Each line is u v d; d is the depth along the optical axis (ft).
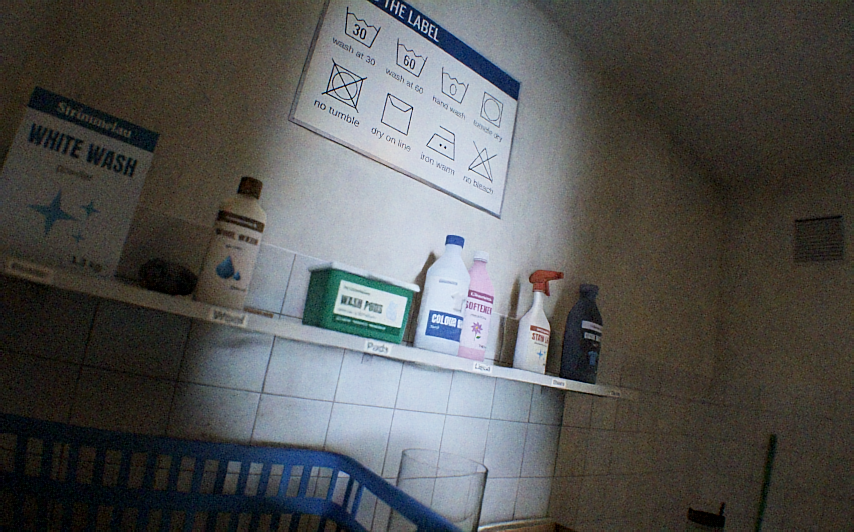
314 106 3.074
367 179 3.315
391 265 3.401
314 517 2.910
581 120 4.978
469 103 3.944
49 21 2.139
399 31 3.533
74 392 2.169
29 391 2.036
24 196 1.656
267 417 2.774
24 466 1.663
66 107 1.759
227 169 2.729
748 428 6.131
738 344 6.590
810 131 5.466
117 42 2.364
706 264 6.817
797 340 5.941
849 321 5.458
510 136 4.237
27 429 1.697
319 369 2.997
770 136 5.816
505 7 4.335
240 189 2.265
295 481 2.852
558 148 4.696
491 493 3.861
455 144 3.822
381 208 3.374
